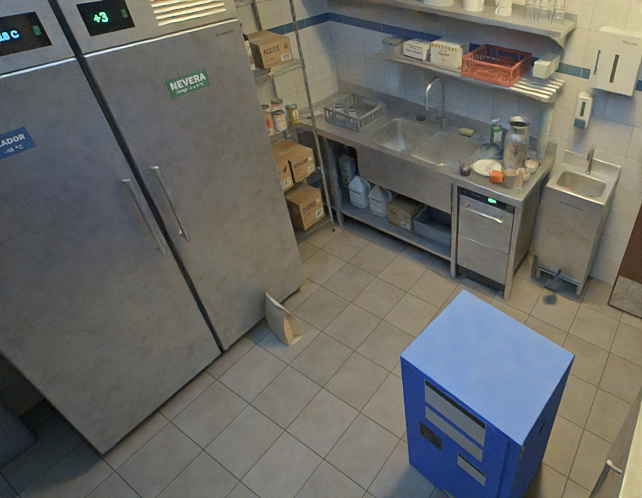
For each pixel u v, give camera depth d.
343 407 2.535
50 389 1.872
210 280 2.418
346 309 3.099
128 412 2.232
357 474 2.257
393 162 3.035
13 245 1.606
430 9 2.651
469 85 3.127
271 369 2.709
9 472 2.206
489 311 1.935
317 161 3.857
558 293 3.295
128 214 1.927
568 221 2.855
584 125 2.734
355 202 3.707
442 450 1.926
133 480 2.198
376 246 3.629
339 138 3.187
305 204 3.405
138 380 2.224
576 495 2.218
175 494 2.156
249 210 2.502
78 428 2.033
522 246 3.248
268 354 2.791
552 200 2.835
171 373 2.386
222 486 2.191
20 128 1.521
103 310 1.962
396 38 2.999
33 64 1.501
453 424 1.728
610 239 3.178
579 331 3.025
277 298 2.940
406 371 1.766
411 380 1.778
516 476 1.686
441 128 3.329
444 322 1.878
